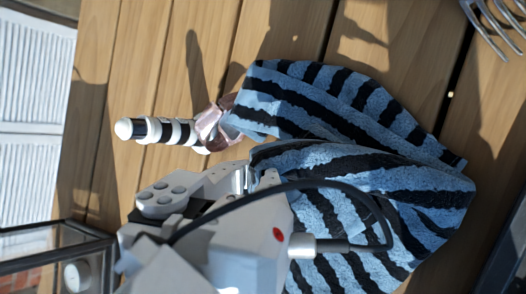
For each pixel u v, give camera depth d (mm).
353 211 236
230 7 342
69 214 521
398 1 252
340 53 277
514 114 213
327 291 265
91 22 487
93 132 484
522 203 186
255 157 210
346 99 266
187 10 377
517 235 188
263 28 320
